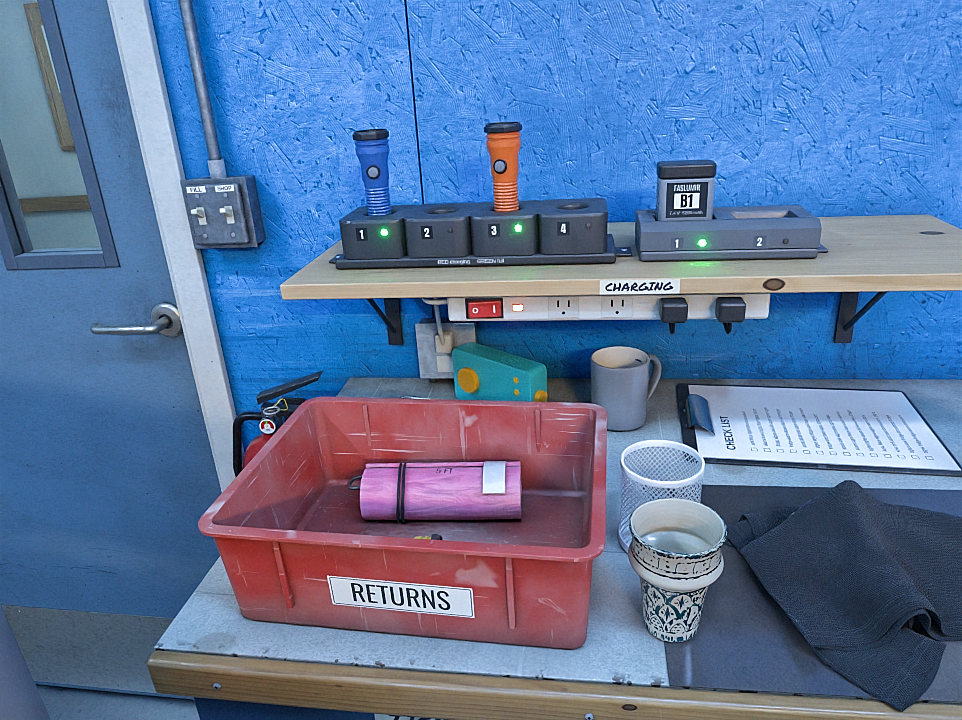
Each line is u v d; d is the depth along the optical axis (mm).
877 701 532
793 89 909
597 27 914
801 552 668
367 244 837
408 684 580
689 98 932
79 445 1419
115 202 1195
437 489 757
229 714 657
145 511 1463
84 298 1279
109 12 1070
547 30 925
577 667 583
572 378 1114
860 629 591
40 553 1560
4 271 1282
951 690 534
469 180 1018
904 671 551
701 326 1053
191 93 1026
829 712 527
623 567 694
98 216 1206
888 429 897
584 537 734
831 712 527
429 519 772
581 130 968
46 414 1400
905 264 737
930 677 545
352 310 1127
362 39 962
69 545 1536
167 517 1460
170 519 1461
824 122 919
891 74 885
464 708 579
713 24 893
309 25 965
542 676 577
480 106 975
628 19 905
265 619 649
